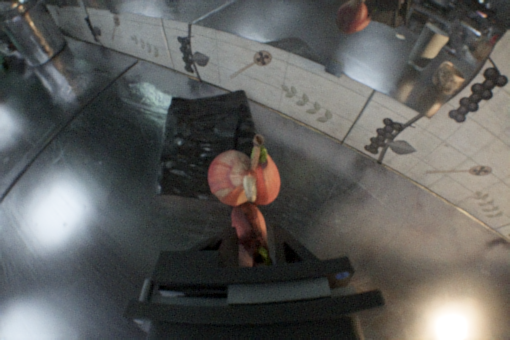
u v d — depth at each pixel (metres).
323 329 0.062
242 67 0.343
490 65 0.145
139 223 0.258
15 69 0.433
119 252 0.237
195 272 0.083
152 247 0.245
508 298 0.209
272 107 0.387
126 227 0.253
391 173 0.317
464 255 0.250
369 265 0.247
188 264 0.086
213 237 0.122
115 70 0.409
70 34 0.530
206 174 0.279
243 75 0.357
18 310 0.174
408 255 0.253
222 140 0.311
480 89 0.168
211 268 0.084
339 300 0.067
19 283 0.192
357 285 0.235
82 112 0.346
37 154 0.299
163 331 0.065
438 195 0.324
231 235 0.123
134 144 0.316
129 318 0.068
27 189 0.262
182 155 0.289
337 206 0.286
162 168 0.278
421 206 0.290
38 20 0.358
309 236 0.264
